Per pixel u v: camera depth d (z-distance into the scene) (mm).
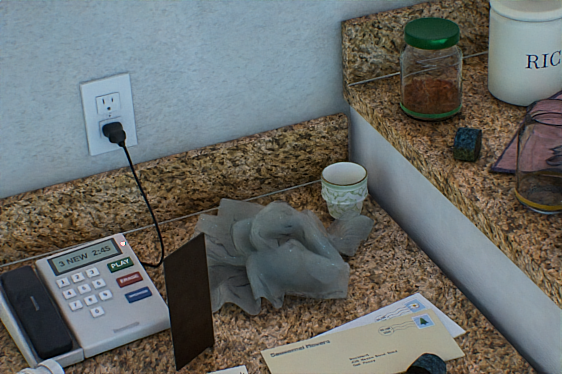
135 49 1786
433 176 1733
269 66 1888
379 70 1944
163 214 1910
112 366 1634
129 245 1869
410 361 1609
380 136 1898
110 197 1858
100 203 1856
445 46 1762
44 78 1750
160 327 1681
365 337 1655
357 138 1983
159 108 1847
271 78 1900
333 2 1880
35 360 1614
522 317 1615
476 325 1671
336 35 1910
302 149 1957
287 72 1906
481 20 1978
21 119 1765
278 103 1926
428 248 1836
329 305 1724
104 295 1696
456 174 1702
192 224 1909
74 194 1831
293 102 1936
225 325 1697
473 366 1601
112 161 1857
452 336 1651
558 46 1805
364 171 1890
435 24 1799
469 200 1649
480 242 1676
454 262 1766
